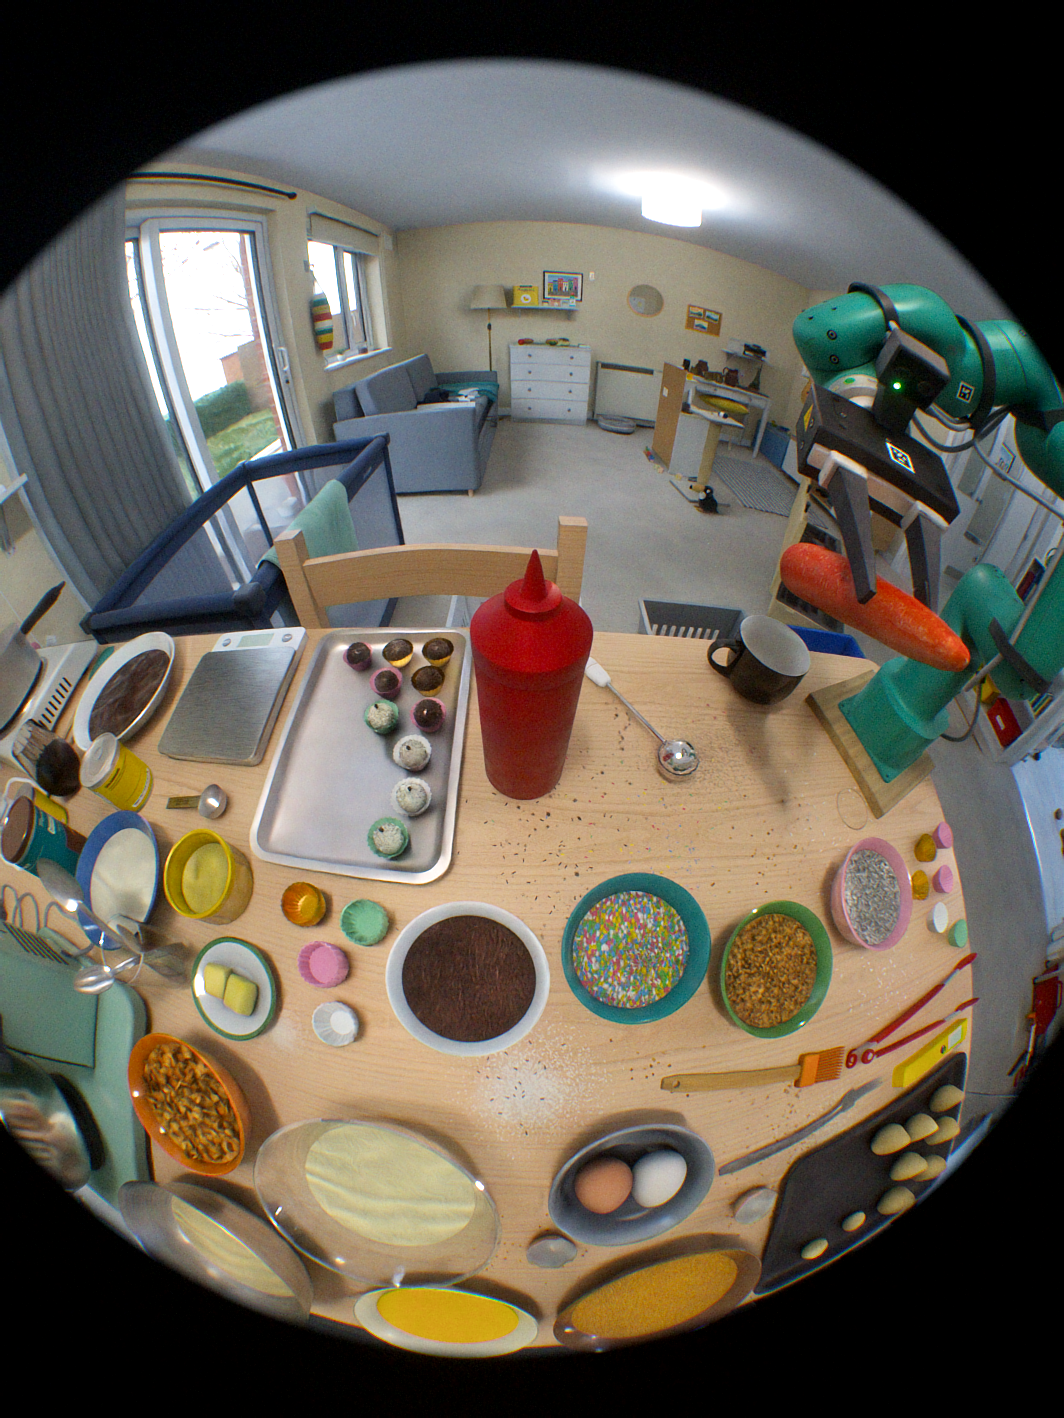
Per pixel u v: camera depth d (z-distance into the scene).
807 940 0.244
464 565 0.503
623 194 1.057
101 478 0.635
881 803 0.330
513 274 2.421
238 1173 0.137
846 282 1.085
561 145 0.532
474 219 1.820
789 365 2.628
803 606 1.645
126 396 0.597
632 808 0.373
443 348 3.136
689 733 0.421
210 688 0.447
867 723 0.367
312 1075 0.223
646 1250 0.098
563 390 3.180
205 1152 0.123
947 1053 0.119
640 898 0.291
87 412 0.484
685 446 2.492
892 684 0.338
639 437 3.332
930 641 0.111
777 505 2.524
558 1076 0.232
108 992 0.202
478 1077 0.233
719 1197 0.126
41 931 0.214
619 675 0.472
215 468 1.278
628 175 0.764
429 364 2.804
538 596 0.229
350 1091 0.218
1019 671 0.130
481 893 0.330
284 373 1.522
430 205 1.388
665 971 0.253
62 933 0.248
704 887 0.321
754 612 1.686
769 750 0.403
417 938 0.273
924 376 0.082
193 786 0.389
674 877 0.330
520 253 2.213
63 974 0.161
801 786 0.373
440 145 0.529
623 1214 0.126
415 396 2.551
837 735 0.392
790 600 1.685
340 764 0.406
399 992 0.243
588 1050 0.244
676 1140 0.166
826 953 0.225
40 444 0.375
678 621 1.349
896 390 0.109
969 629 0.211
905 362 0.085
